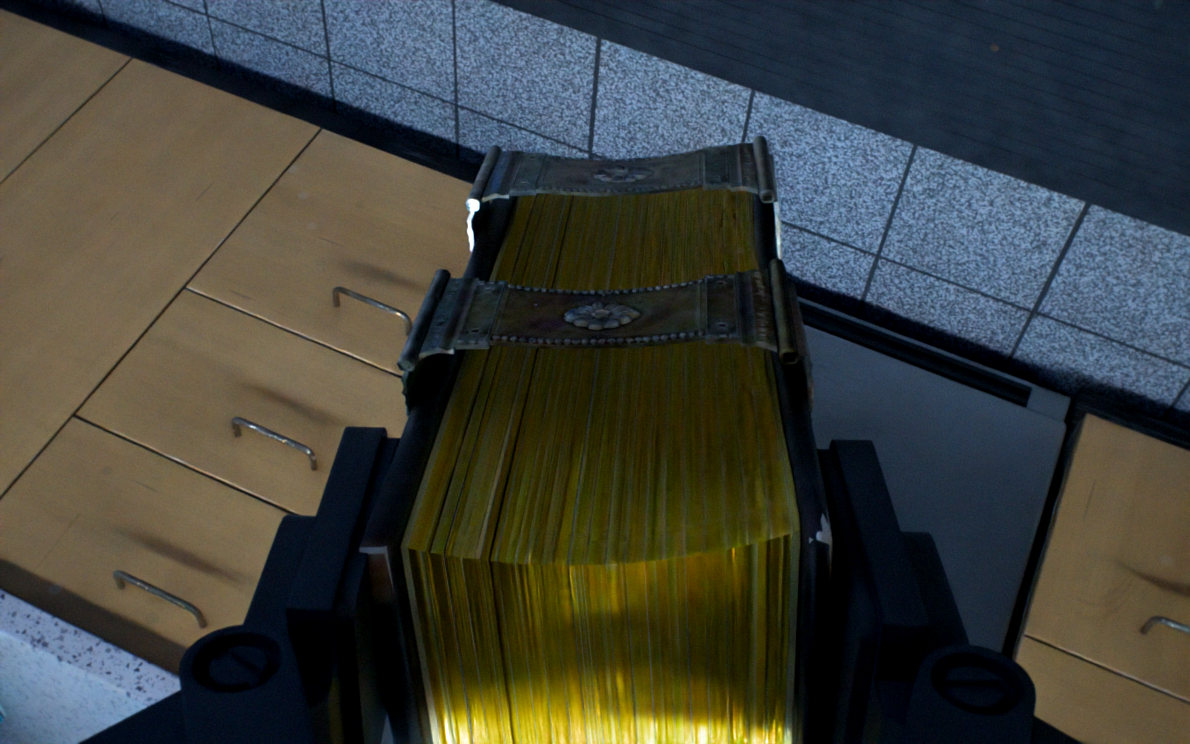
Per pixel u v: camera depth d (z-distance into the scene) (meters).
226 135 1.848
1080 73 1.413
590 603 0.162
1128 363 1.683
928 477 1.568
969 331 1.761
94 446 1.532
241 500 1.499
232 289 1.683
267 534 1.474
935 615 0.159
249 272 1.701
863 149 1.616
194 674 0.142
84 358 1.607
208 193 1.780
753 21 1.546
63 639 1.362
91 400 1.570
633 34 1.637
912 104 1.535
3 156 1.803
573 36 1.684
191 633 1.399
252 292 1.681
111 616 1.406
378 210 1.777
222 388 1.590
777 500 0.161
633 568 0.159
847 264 1.768
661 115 1.717
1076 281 1.623
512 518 0.168
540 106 1.800
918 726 0.135
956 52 1.459
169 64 2.042
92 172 1.793
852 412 1.620
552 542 0.163
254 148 1.836
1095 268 1.597
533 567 0.160
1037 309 1.685
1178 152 1.432
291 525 0.172
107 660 1.351
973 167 1.566
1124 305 1.619
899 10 1.453
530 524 0.167
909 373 1.661
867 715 0.152
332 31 1.868
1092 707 1.398
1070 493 1.558
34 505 1.482
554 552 0.161
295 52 1.934
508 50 1.750
